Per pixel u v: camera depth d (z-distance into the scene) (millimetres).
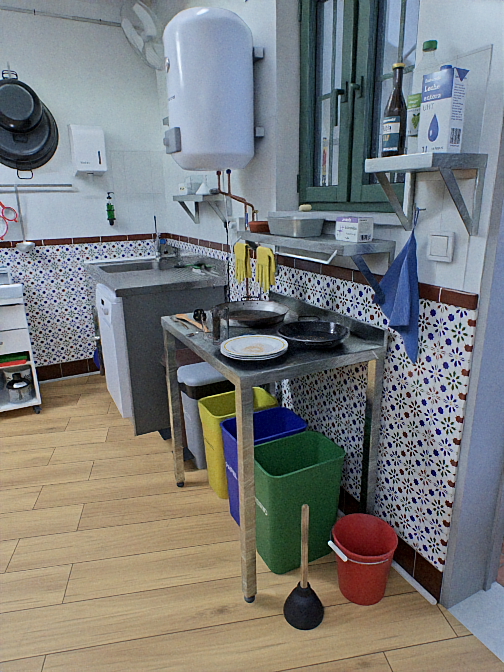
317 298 1924
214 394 2249
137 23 2888
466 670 1343
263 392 2215
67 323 3489
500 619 1501
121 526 1962
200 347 1584
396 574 1686
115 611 1558
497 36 1096
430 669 1348
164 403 2735
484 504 1477
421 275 1409
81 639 1462
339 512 1992
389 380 1606
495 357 1302
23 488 2234
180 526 1955
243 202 2200
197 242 3067
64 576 1707
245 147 2020
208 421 2020
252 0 2036
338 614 1531
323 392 1992
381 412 1670
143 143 3417
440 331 1374
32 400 3005
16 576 1712
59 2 2965
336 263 1776
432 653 1395
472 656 1384
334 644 1429
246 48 1924
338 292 1790
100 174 3273
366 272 1462
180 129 1970
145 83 3319
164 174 3507
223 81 1887
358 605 1563
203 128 1929
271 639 1449
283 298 2098
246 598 1582
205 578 1686
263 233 1873
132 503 2108
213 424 1981
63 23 3004
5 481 2293
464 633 1456
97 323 3507
